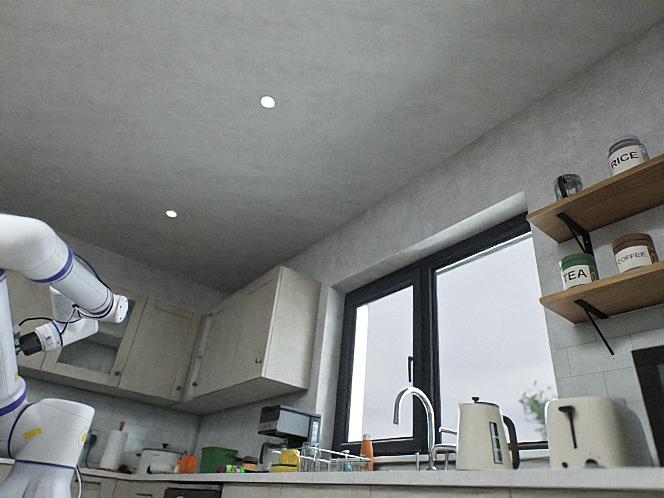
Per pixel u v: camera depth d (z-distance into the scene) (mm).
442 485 1023
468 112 2191
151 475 2471
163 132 2514
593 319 1496
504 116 2191
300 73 2092
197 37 1982
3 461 2426
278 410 2158
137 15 1920
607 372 1401
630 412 1107
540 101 2076
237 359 2870
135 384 3238
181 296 4041
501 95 2089
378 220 2777
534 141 2012
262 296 2935
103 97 2335
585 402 1056
